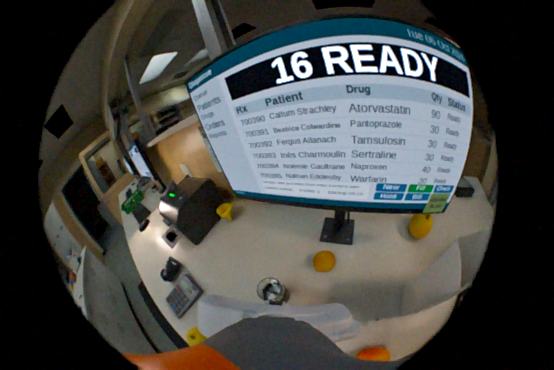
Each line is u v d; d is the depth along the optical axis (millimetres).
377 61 94
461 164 70
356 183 204
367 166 179
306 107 173
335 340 62
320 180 233
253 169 288
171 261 403
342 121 162
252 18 1503
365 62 102
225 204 550
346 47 101
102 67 432
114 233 2293
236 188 356
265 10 1287
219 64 176
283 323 60
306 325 61
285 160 241
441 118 75
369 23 65
